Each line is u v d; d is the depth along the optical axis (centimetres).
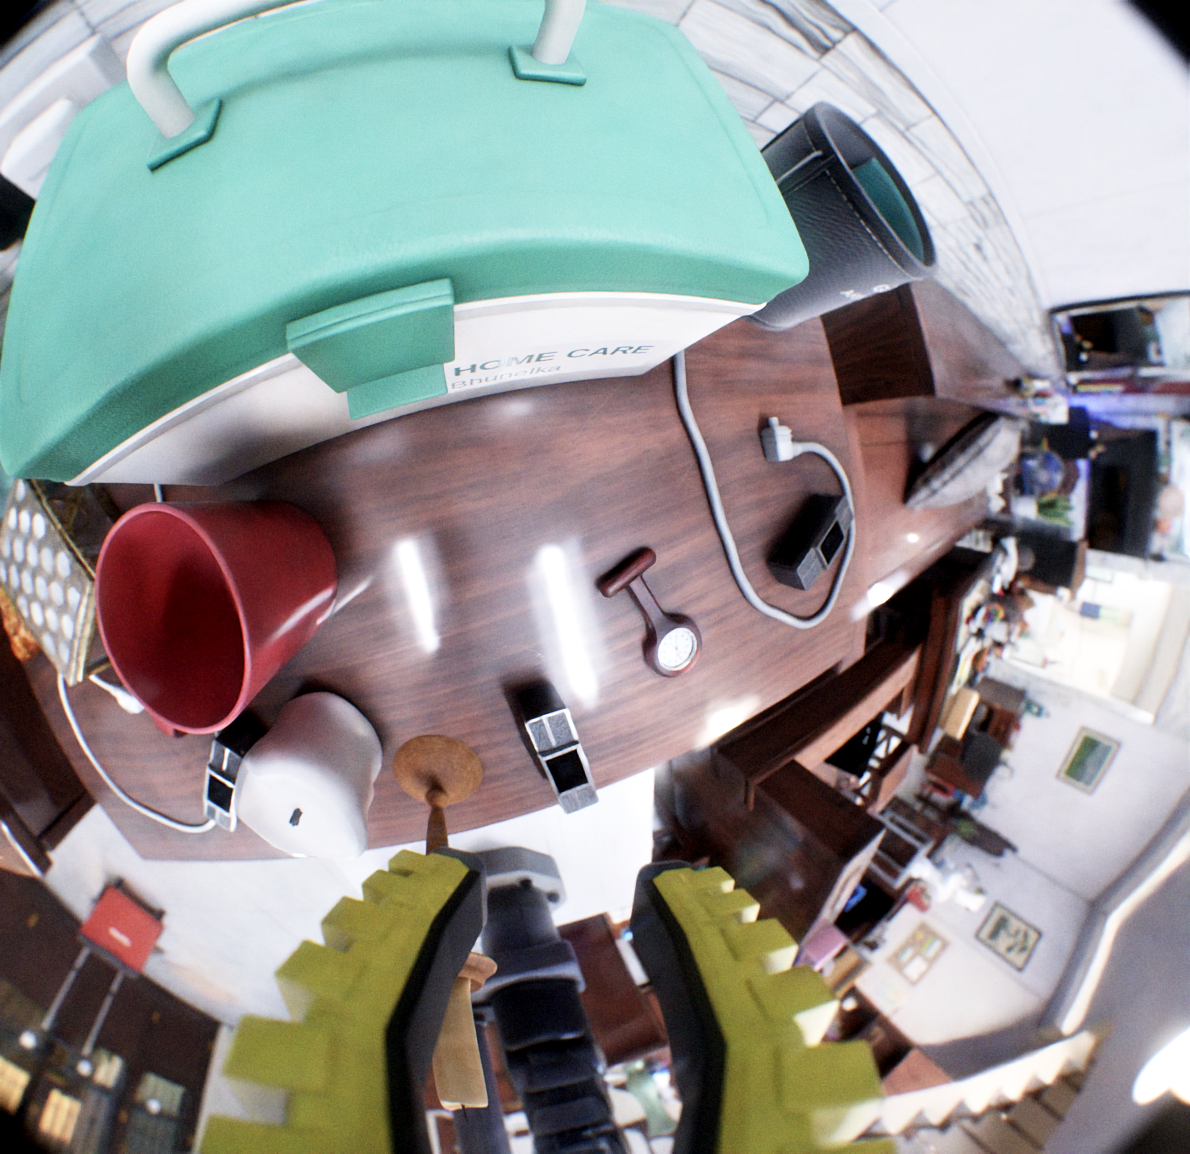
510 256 6.2
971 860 186.5
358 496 16.8
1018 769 176.0
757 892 67.4
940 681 95.2
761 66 7.3
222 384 6.0
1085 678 255.7
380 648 18.5
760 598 26.1
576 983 25.3
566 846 43.0
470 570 19.4
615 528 21.5
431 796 17.8
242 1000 73.9
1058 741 136.4
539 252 6.3
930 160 10.1
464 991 7.2
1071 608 404.7
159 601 9.0
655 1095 33.8
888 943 164.4
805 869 48.9
